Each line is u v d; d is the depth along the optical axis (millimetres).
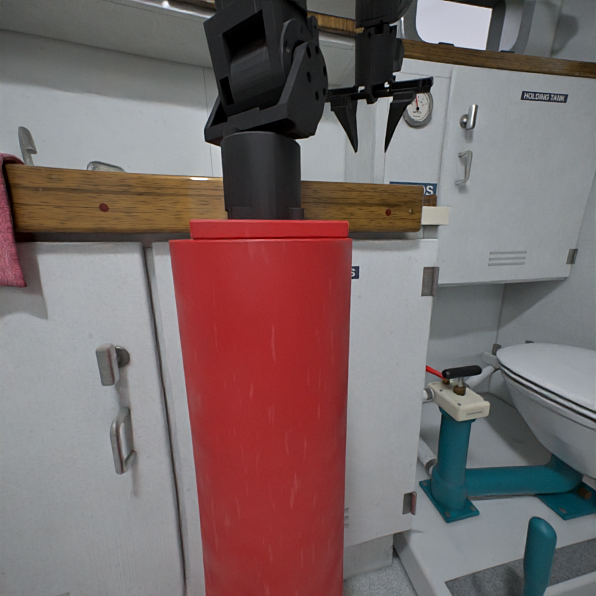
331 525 227
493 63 713
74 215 298
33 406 347
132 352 359
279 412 178
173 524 428
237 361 168
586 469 646
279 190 188
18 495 366
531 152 781
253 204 186
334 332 189
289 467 189
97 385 358
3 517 368
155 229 320
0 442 347
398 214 388
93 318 340
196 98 750
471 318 1145
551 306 987
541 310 1019
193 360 184
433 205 473
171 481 414
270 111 175
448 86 702
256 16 175
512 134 755
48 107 686
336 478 224
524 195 808
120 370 361
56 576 402
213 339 169
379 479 516
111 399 366
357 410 470
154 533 424
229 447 185
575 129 798
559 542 659
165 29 618
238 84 195
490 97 717
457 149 726
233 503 195
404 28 826
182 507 449
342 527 255
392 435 501
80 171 292
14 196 284
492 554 629
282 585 210
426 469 791
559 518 711
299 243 158
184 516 453
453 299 1101
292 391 177
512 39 931
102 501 394
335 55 694
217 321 165
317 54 193
